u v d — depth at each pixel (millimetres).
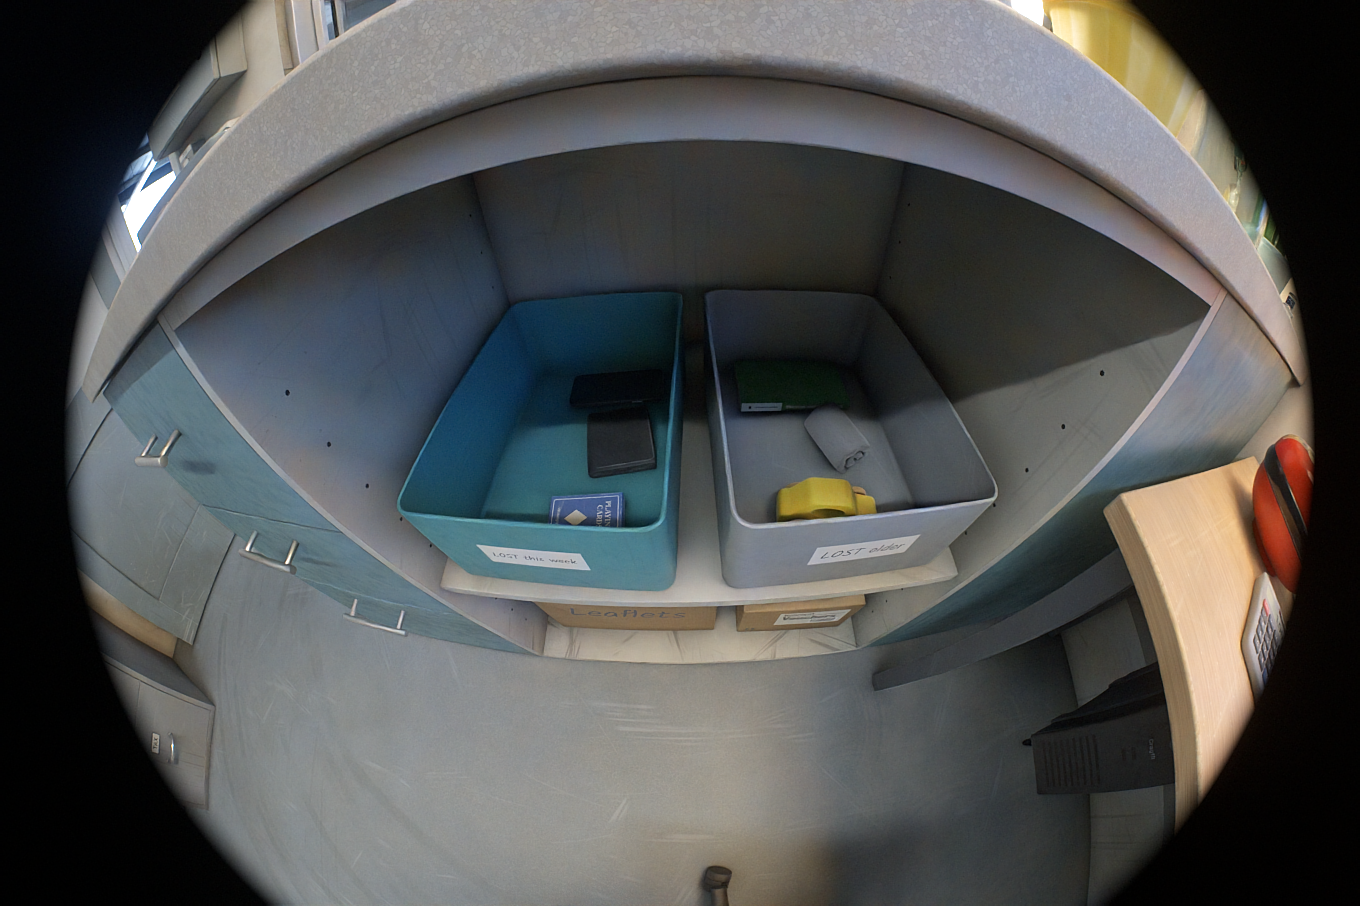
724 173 462
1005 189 78
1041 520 264
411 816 466
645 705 713
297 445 209
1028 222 237
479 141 74
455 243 426
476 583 403
